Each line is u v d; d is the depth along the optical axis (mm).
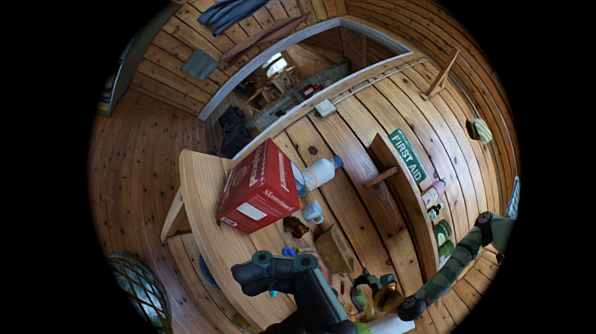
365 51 1002
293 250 303
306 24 714
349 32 994
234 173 239
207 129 1182
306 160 618
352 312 241
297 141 642
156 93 489
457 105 328
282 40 803
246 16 424
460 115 324
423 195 348
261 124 2258
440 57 279
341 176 560
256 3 306
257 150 236
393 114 497
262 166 176
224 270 127
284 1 394
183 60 468
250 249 197
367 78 539
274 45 827
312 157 610
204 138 1084
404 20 260
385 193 490
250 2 280
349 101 574
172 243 292
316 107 602
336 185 563
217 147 1230
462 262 55
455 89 317
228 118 1467
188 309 195
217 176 225
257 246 216
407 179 327
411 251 404
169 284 218
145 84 314
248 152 724
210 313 206
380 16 393
